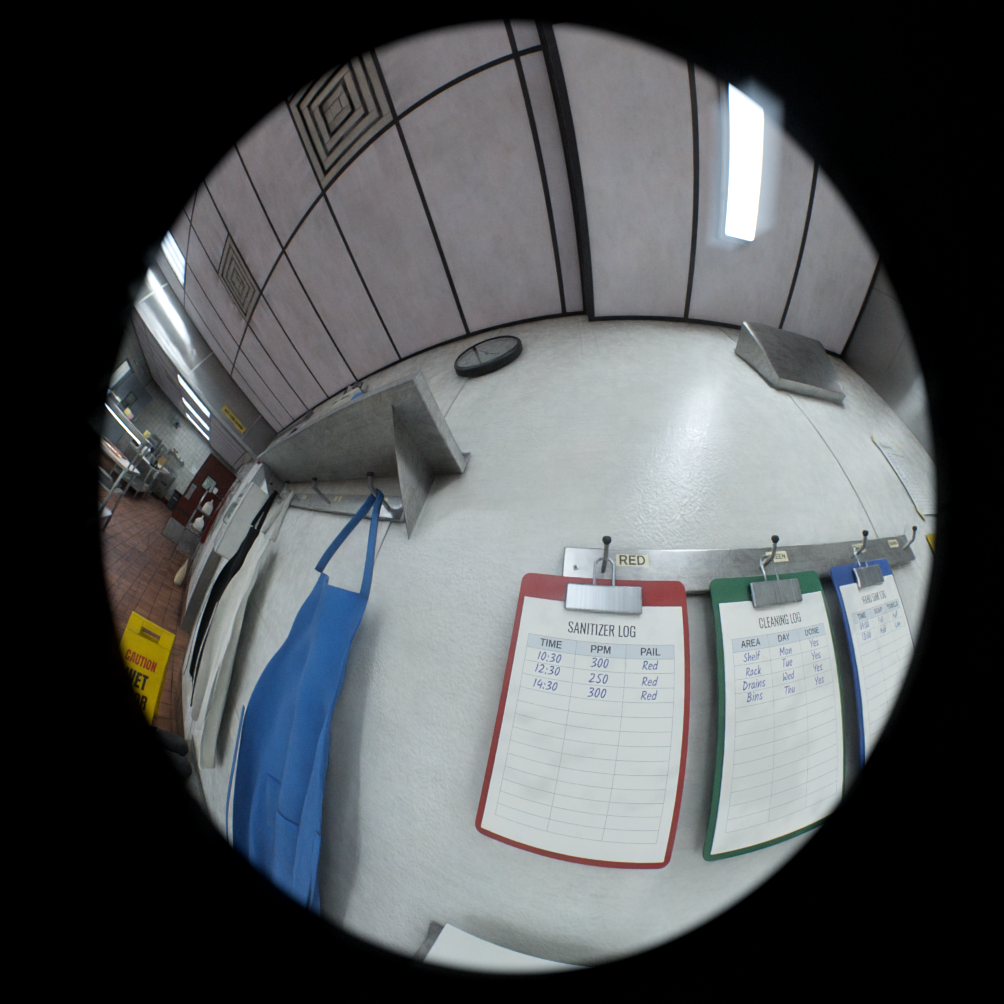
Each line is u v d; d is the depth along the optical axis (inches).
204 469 81.68
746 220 11.28
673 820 3.40
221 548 22.66
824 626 4.40
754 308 21.36
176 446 89.68
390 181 19.74
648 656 7.79
